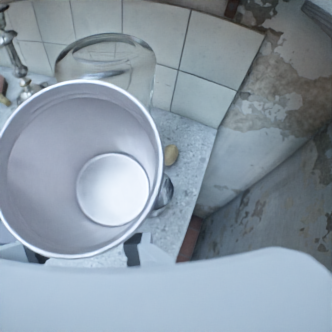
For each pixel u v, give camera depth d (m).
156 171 0.101
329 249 0.240
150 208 0.085
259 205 0.592
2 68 0.602
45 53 0.489
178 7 0.287
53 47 0.460
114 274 0.053
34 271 0.051
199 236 1.201
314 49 0.254
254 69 0.351
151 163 0.149
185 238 1.224
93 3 0.318
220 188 0.846
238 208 0.767
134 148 0.190
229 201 0.920
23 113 0.095
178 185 0.434
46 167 0.146
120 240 0.080
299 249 0.319
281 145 0.494
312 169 0.379
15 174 0.103
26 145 0.112
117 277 0.051
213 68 0.377
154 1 0.289
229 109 0.471
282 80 0.342
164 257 0.074
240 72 0.359
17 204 0.096
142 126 0.113
